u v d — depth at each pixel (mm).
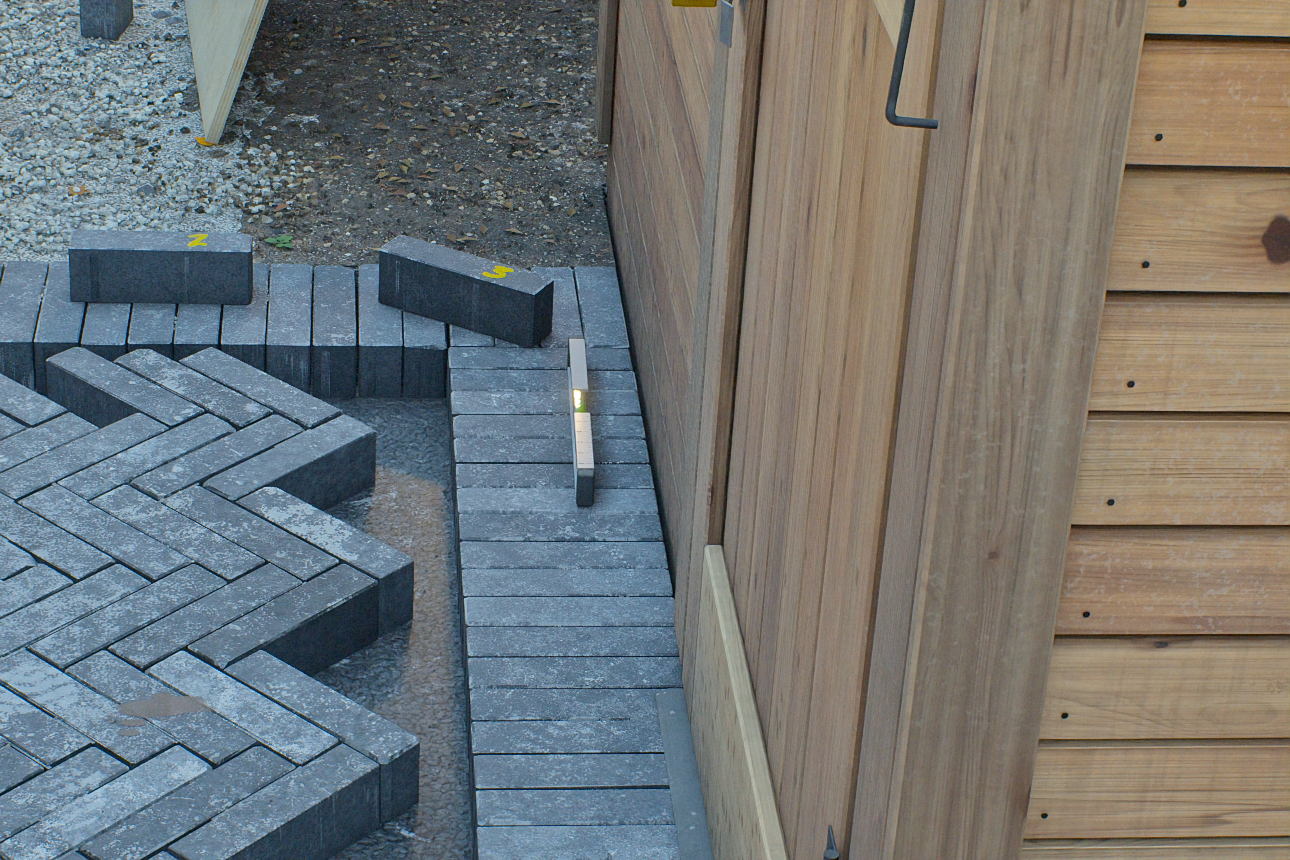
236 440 3475
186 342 3688
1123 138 1636
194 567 3220
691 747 2957
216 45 4359
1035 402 1718
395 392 3750
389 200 4110
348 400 3741
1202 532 1803
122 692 3000
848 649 2033
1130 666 1844
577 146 4308
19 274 3830
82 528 3279
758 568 2615
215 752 2917
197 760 2902
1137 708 1861
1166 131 1659
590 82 4531
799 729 2372
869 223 2070
